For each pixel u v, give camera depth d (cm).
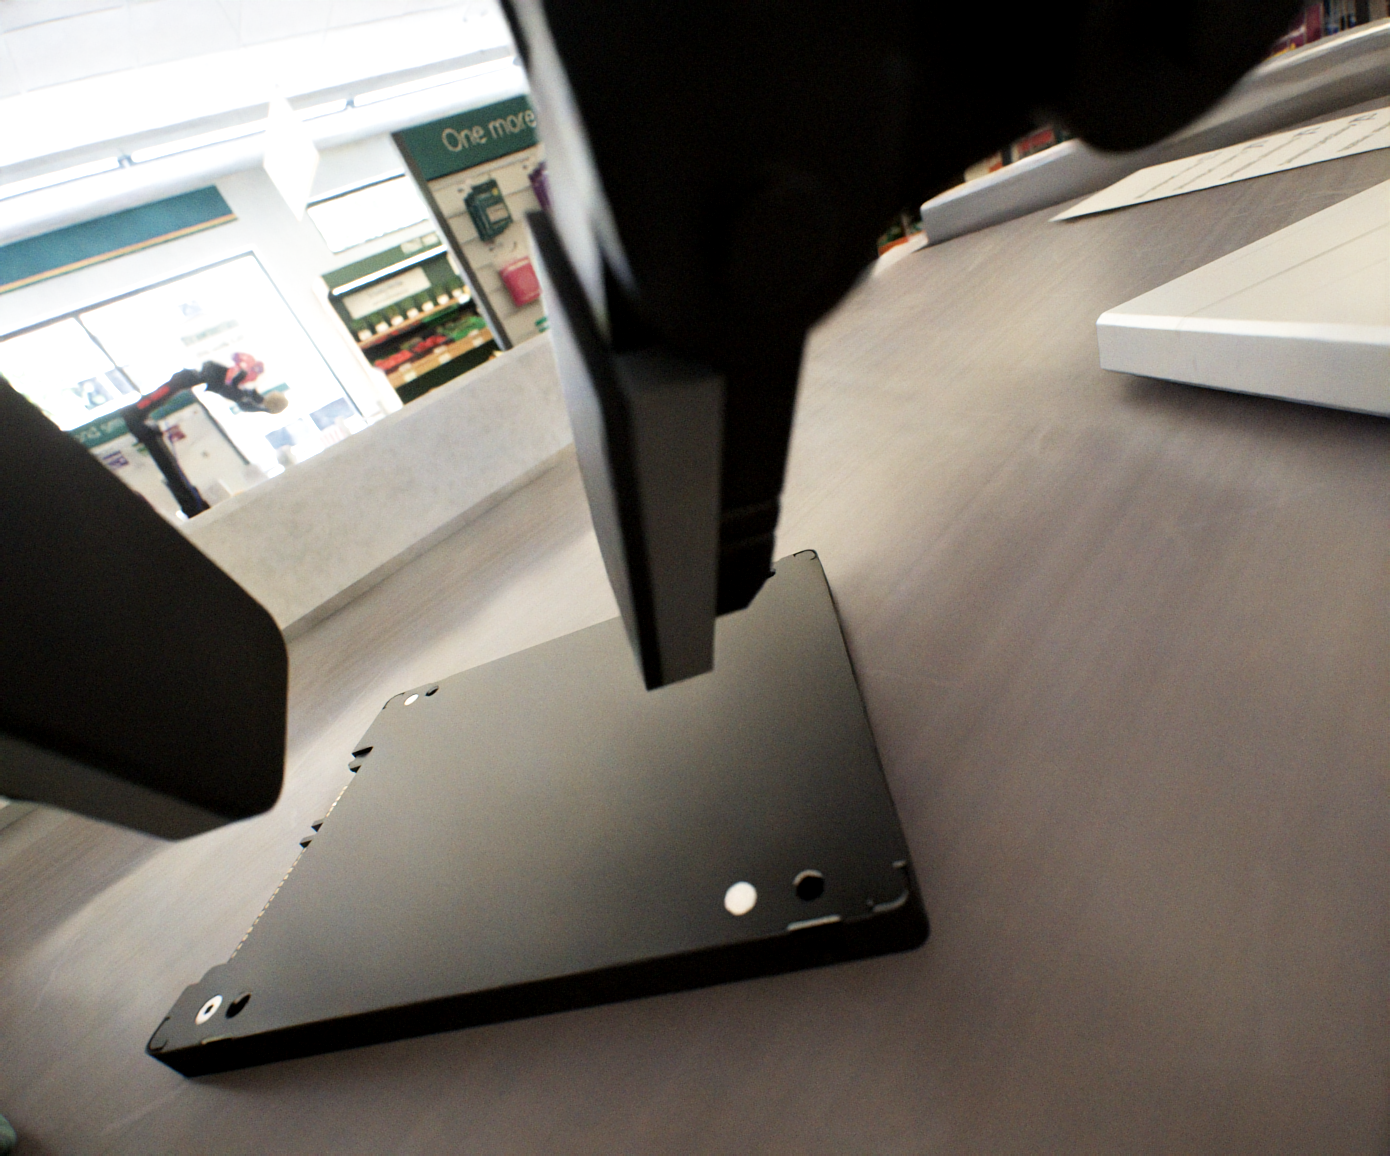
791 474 16.6
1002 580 9.4
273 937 8.6
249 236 560.0
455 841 8.7
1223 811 5.5
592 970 6.1
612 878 7.0
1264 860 5.1
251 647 5.9
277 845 11.9
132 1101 8.1
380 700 15.7
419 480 28.8
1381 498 7.7
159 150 389.8
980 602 9.2
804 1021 5.6
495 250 187.9
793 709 8.0
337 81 484.0
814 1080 5.2
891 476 14.0
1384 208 11.1
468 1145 5.9
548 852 7.7
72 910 13.2
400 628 19.8
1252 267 11.4
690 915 6.2
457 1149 5.9
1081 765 6.5
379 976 7.2
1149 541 8.8
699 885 6.4
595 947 6.3
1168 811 5.7
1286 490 8.5
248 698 5.6
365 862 9.1
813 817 6.5
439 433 29.6
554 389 32.6
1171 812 5.7
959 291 25.6
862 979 5.6
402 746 11.6
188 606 5.1
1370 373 8.3
